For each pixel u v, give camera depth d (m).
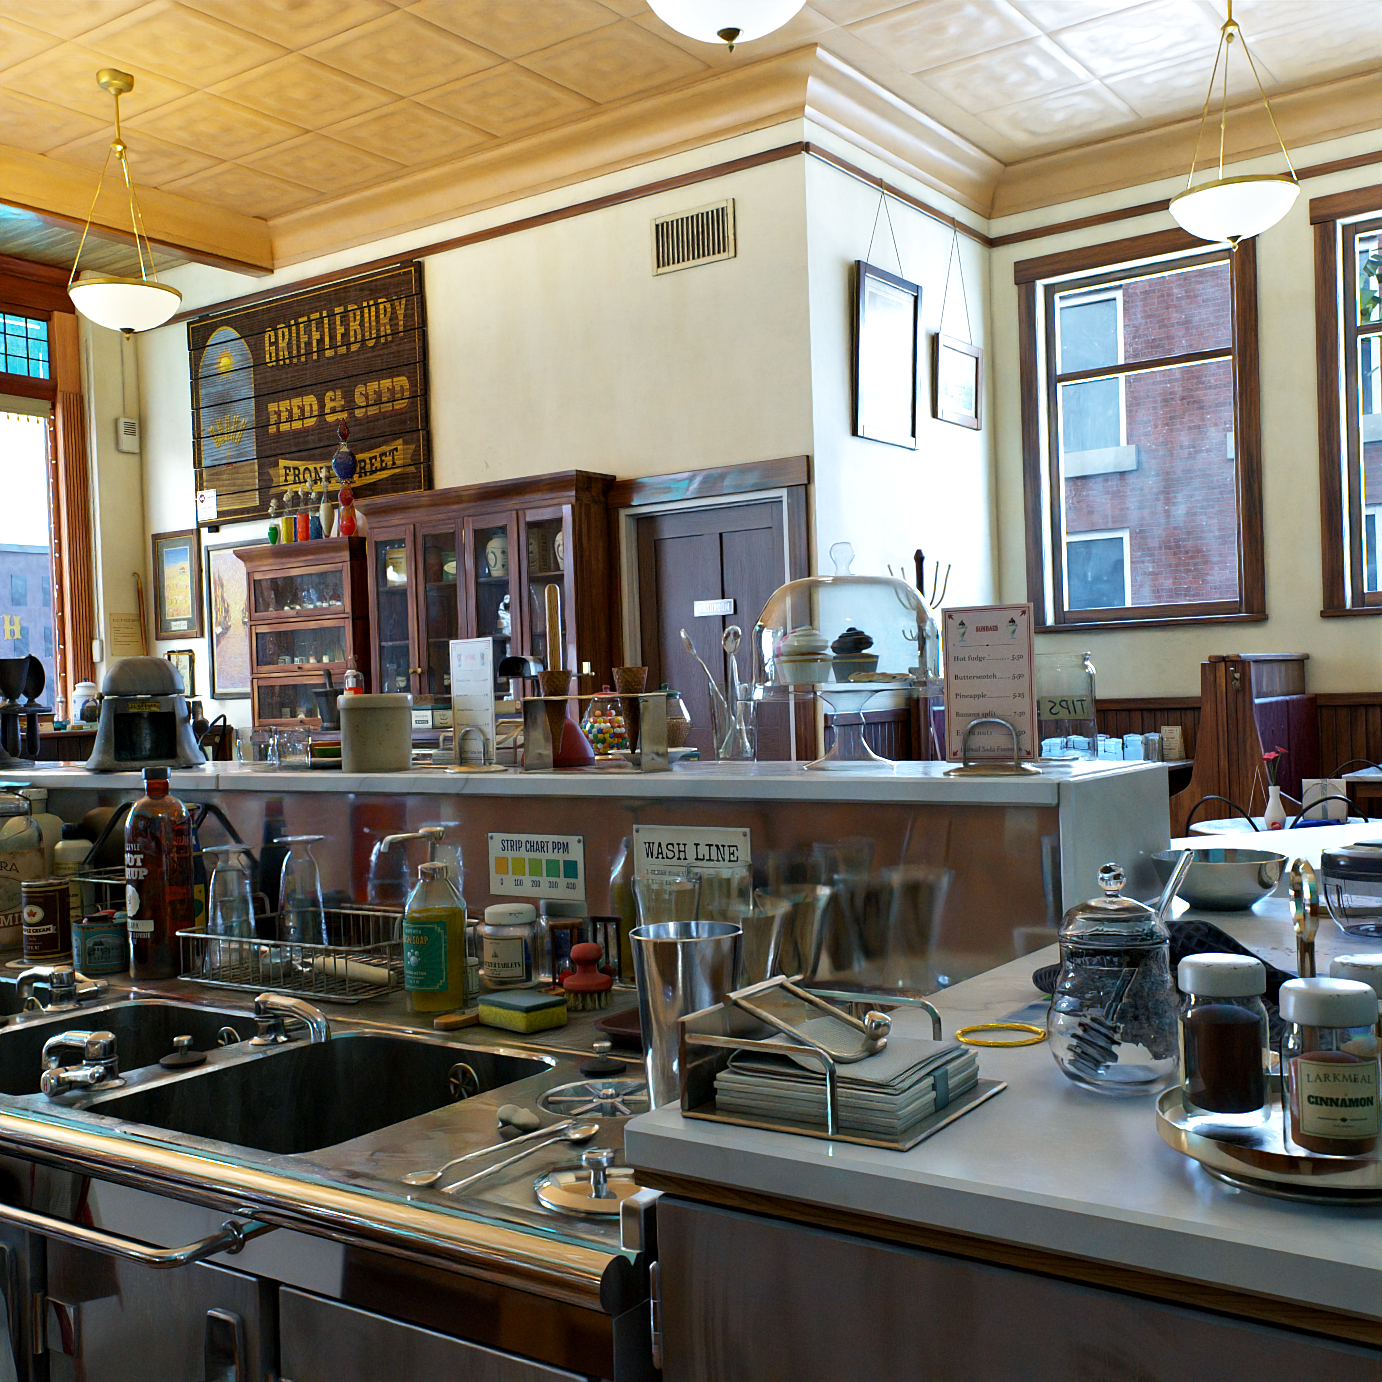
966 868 1.672
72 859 2.512
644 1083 1.487
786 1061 0.949
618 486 7.097
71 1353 1.308
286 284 8.419
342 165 7.444
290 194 7.843
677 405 6.918
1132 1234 0.754
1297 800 6.749
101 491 9.047
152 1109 1.569
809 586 6.521
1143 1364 0.768
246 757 8.770
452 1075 1.692
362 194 7.824
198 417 8.866
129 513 9.196
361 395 8.064
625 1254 0.992
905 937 1.718
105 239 7.803
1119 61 6.525
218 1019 1.937
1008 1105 0.948
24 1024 1.895
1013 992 1.285
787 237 6.555
